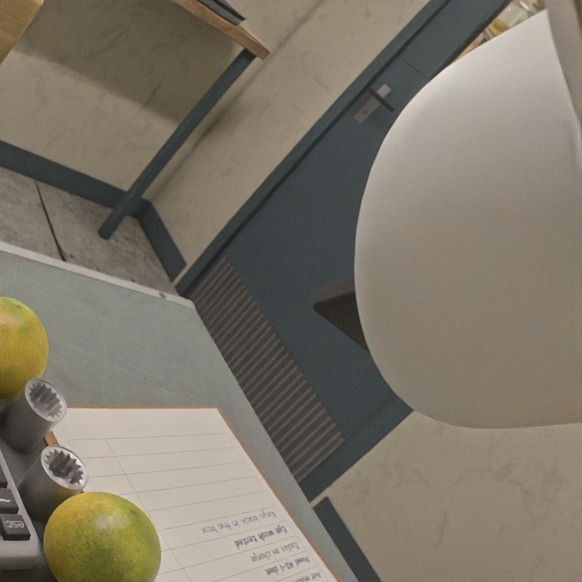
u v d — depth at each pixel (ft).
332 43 7.887
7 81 6.824
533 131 0.234
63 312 1.950
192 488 1.738
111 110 7.889
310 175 7.691
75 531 1.122
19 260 1.974
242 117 8.530
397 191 0.305
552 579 5.038
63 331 1.880
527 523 5.325
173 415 1.938
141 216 9.303
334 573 1.872
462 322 0.266
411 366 0.301
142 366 2.045
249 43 7.093
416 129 0.313
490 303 0.252
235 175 8.358
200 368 2.287
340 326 0.431
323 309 0.422
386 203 0.311
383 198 0.315
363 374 6.719
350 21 7.794
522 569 5.233
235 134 8.534
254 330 7.682
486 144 0.258
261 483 1.983
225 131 8.664
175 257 8.671
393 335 0.303
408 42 7.247
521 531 5.339
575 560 4.962
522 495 5.421
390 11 7.452
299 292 7.421
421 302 0.284
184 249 8.620
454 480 5.839
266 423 7.297
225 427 2.086
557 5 0.185
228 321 7.950
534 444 5.470
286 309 7.478
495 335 0.254
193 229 8.600
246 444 2.124
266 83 8.413
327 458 6.749
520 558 5.274
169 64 7.826
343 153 7.473
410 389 0.312
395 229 0.300
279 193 7.915
